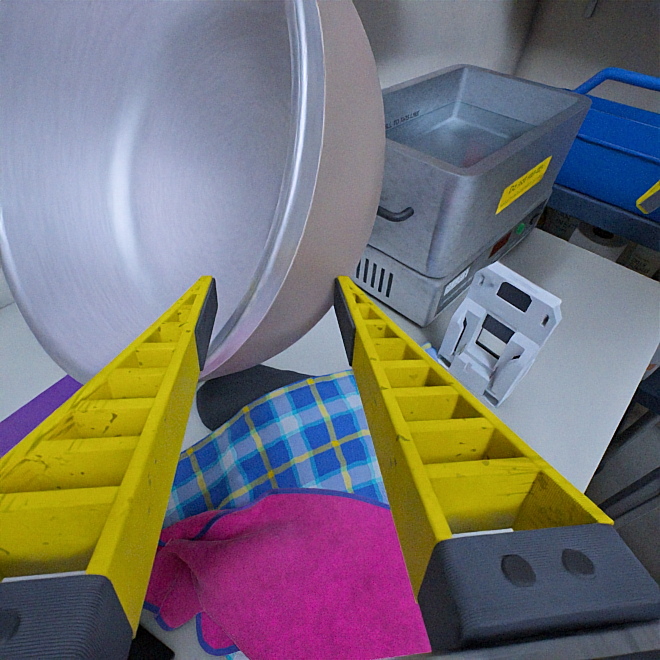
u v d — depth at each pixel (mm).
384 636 264
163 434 82
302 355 436
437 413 97
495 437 85
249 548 279
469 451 88
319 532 298
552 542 62
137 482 67
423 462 88
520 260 569
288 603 269
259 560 276
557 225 1148
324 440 332
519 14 997
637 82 777
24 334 440
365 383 109
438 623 61
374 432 100
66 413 81
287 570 277
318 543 290
